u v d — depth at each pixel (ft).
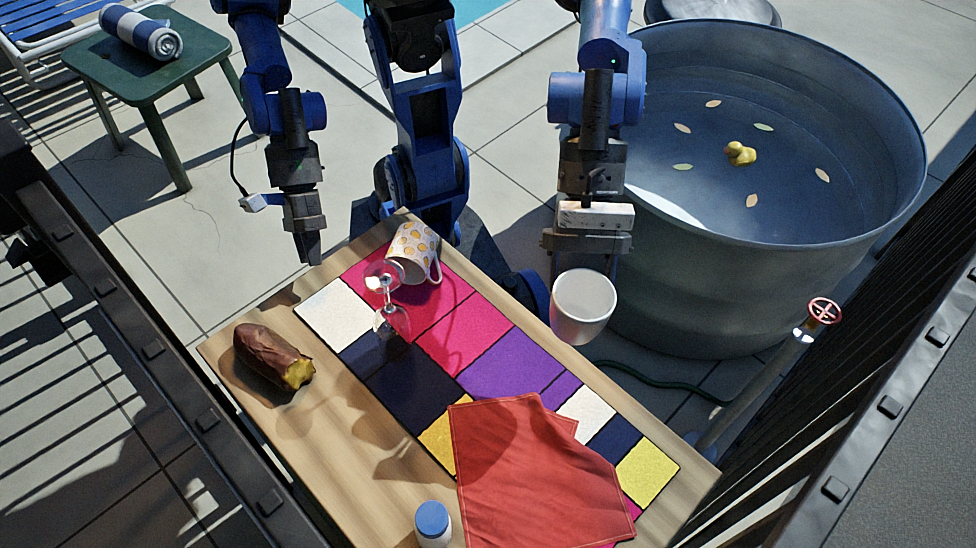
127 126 8.185
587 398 3.215
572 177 2.579
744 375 6.221
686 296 5.481
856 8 10.129
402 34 3.958
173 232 7.158
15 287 6.677
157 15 7.304
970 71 9.189
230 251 7.013
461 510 2.881
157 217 7.285
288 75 3.508
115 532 5.258
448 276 3.656
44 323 6.425
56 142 7.980
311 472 2.979
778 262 4.892
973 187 4.063
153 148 7.956
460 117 8.428
